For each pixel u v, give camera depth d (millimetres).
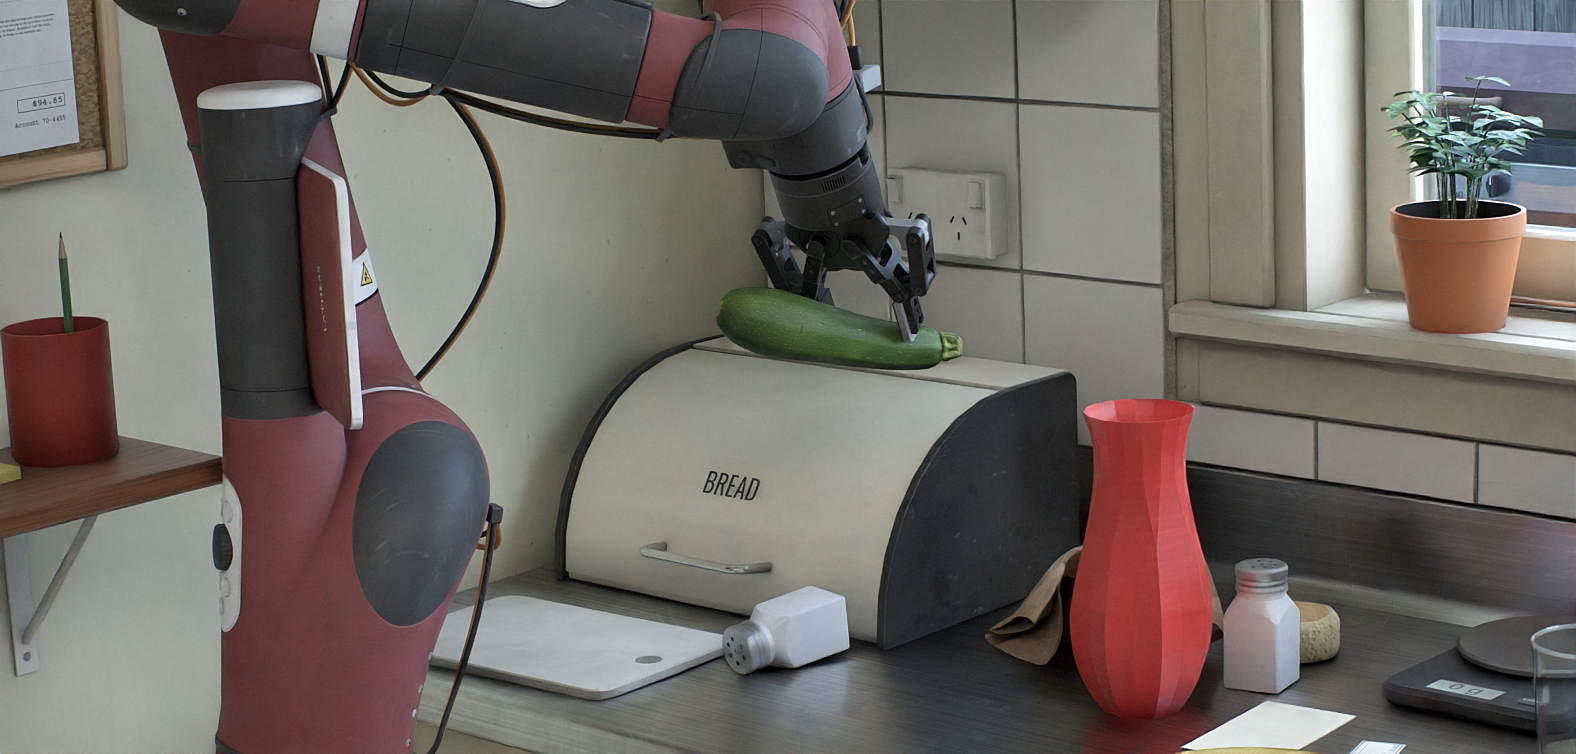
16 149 2273
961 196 2714
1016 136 2701
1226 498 2614
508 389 2703
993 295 2751
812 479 2538
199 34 2004
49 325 2287
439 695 2406
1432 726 2215
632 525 2646
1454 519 2466
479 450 2103
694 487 2611
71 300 2344
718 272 2887
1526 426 2403
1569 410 2374
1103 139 2637
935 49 2742
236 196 1981
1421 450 2482
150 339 2405
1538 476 2412
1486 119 2366
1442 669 2290
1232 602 2319
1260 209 2534
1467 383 2432
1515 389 2403
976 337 2773
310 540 2031
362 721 2032
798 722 2290
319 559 2028
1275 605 2300
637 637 2494
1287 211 2535
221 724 2073
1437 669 2290
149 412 2413
